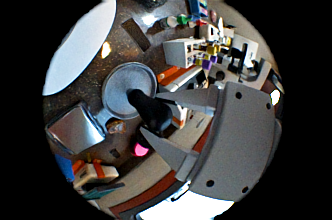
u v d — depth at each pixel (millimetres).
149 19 86
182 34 159
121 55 104
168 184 217
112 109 133
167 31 128
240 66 164
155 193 191
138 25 85
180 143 336
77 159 94
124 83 127
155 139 80
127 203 141
